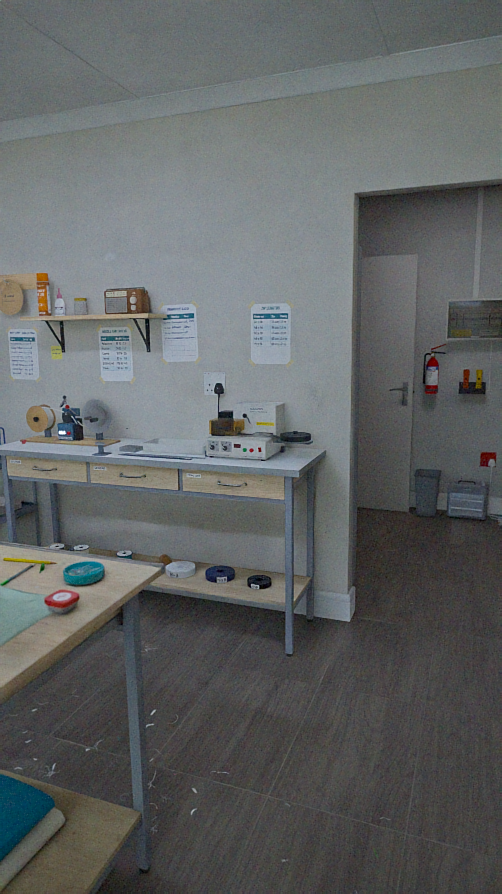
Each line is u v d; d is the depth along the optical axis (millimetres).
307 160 2778
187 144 2968
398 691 2488
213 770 2053
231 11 2160
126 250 3189
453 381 4813
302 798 1924
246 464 2665
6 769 2071
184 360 3180
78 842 1529
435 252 4693
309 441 2726
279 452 2922
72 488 3594
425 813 1858
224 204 2955
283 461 2716
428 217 4666
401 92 2589
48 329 3454
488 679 2565
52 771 2059
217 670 2662
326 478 3017
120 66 2590
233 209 2943
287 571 2692
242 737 2218
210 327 3096
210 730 2260
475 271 4593
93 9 2134
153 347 3234
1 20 2199
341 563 3068
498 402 4722
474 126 2514
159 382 3258
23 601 1363
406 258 4584
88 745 2187
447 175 2582
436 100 2547
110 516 3531
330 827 1810
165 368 3230
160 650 2837
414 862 1687
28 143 3286
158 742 2198
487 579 3593
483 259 4581
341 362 2887
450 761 2080
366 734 2225
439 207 4626
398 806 1886
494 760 2082
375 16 2198
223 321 3065
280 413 2881
